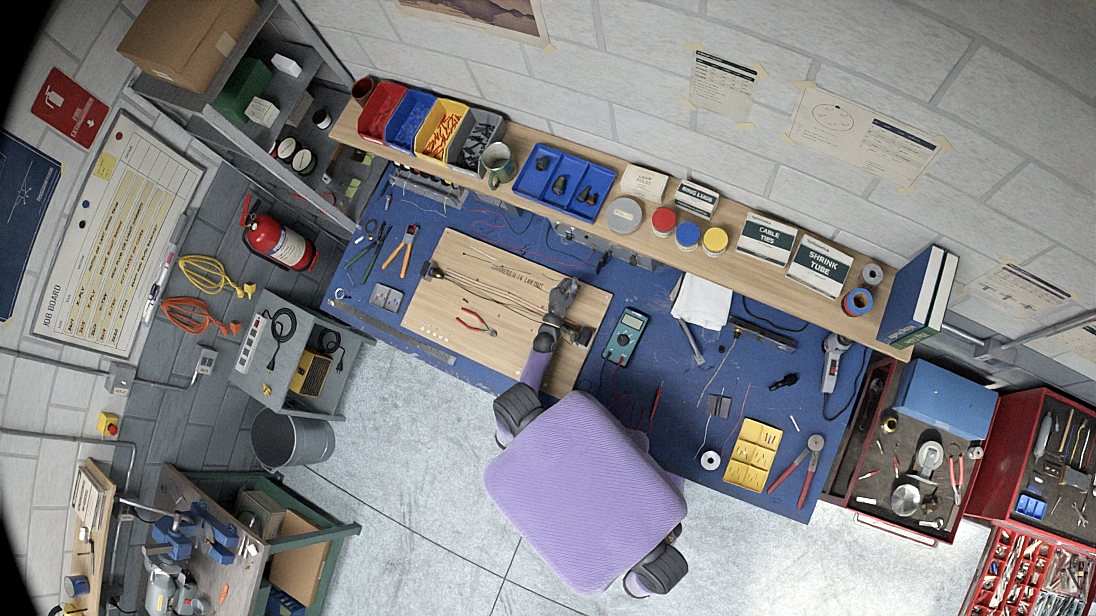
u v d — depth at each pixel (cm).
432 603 259.8
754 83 104.9
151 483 178.5
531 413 140.4
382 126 163.3
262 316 222.0
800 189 137.4
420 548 265.1
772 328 192.4
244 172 187.5
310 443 247.7
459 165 159.6
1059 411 177.0
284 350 221.0
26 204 94.0
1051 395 177.5
